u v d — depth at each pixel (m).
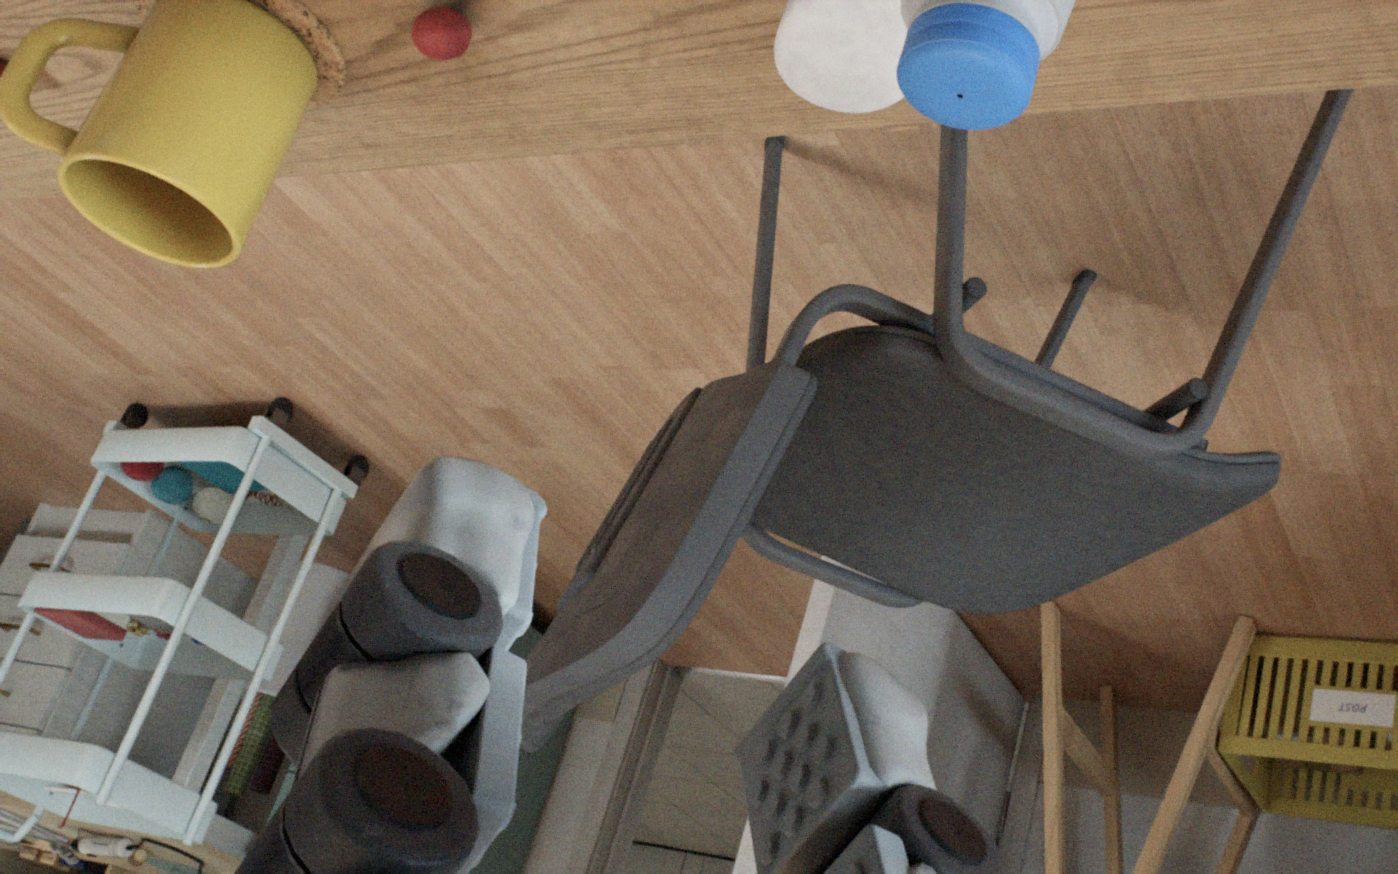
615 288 2.391
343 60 0.735
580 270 2.374
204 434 3.095
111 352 3.163
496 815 0.123
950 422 1.431
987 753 3.235
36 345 3.242
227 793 4.200
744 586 3.310
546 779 3.797
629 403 2.716
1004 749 3.310
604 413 2.777
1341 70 0.572
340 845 0.111
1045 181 1.891
